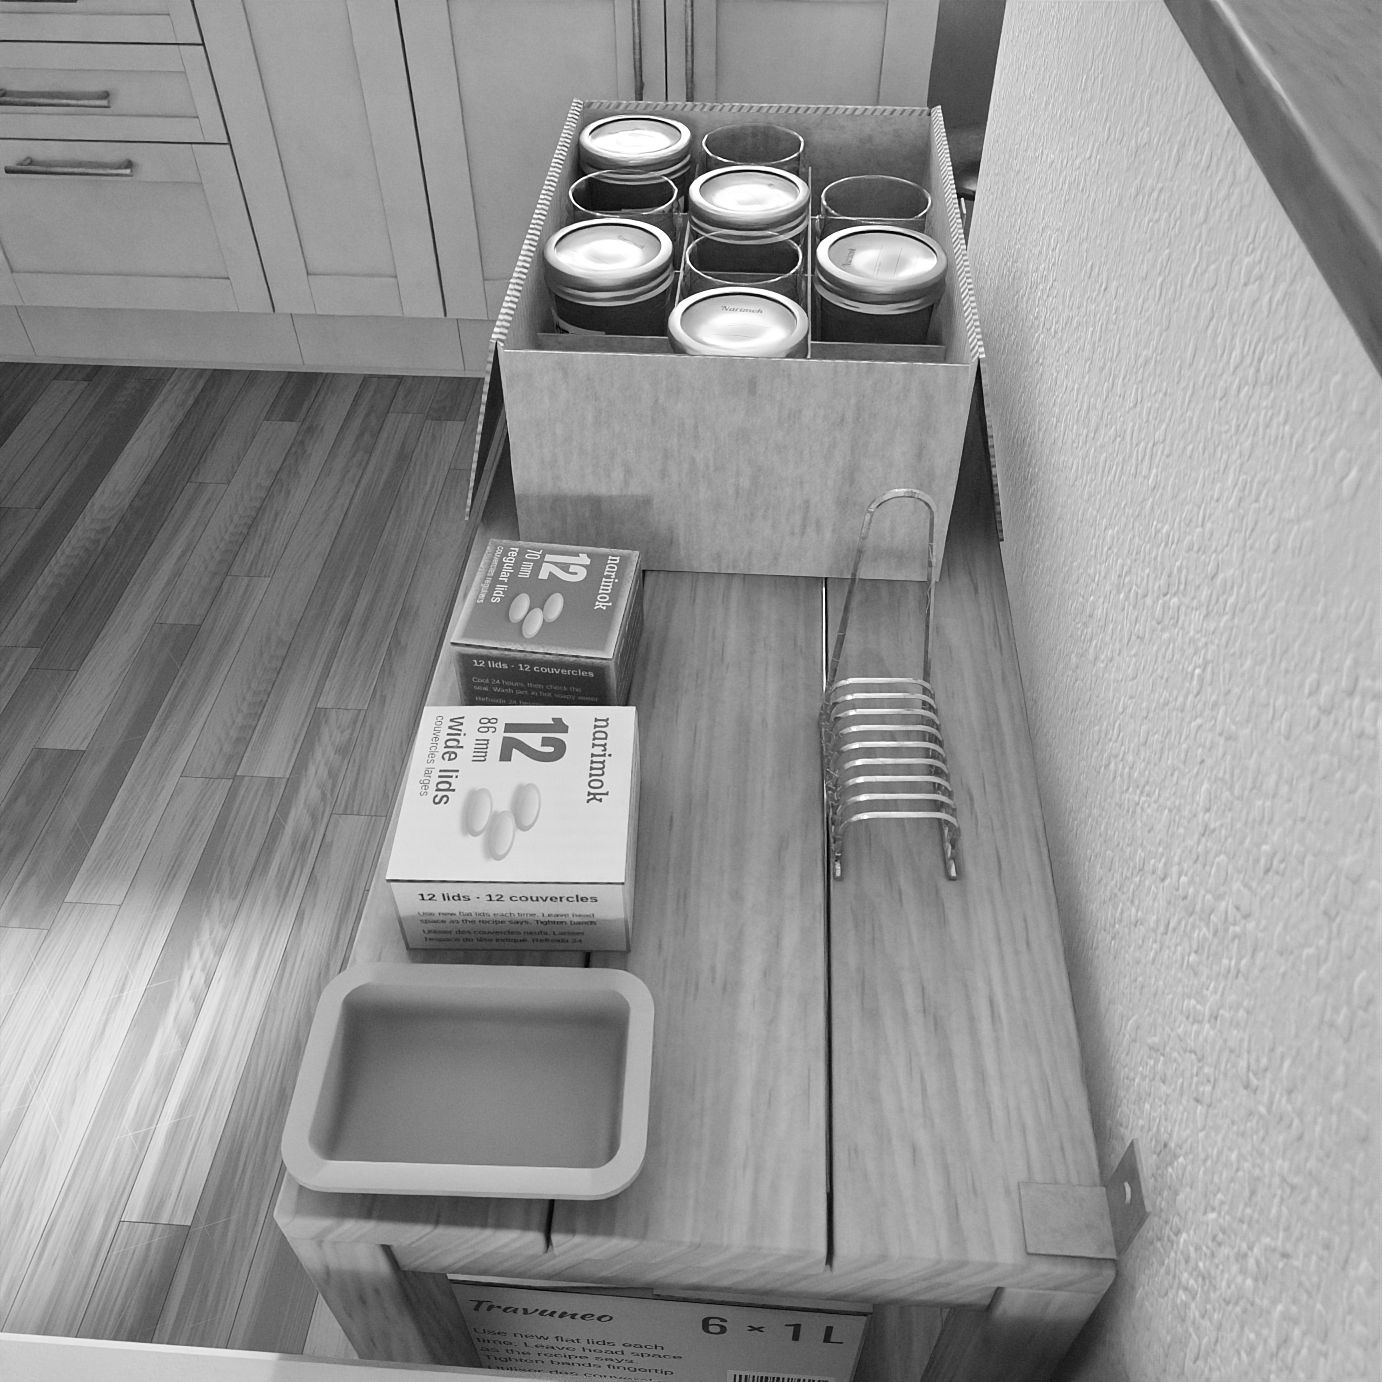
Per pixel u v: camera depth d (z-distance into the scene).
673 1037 0.477
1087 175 0.576
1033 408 0.671
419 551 1.930
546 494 0.649
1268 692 0.346
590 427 0.630
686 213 0.799
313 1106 0.429
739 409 0.620
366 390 2.245
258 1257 1.197
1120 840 0.478
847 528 0.648
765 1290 0.459
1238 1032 0.356
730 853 0.538
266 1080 1.323
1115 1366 0.455
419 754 0.514
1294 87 0.350
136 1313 1.163
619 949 0.502
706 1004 0.487
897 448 0.624
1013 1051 0.473
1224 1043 0.366
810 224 0.788
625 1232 0.427
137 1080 1.324
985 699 0.600
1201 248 0.417
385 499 2.022
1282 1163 0.324
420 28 1.795
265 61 1.850
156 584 1.880
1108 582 0.511
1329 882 0.305
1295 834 0.325
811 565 0.660
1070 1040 0.476
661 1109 0.457
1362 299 0.293
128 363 2.303
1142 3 0.500
